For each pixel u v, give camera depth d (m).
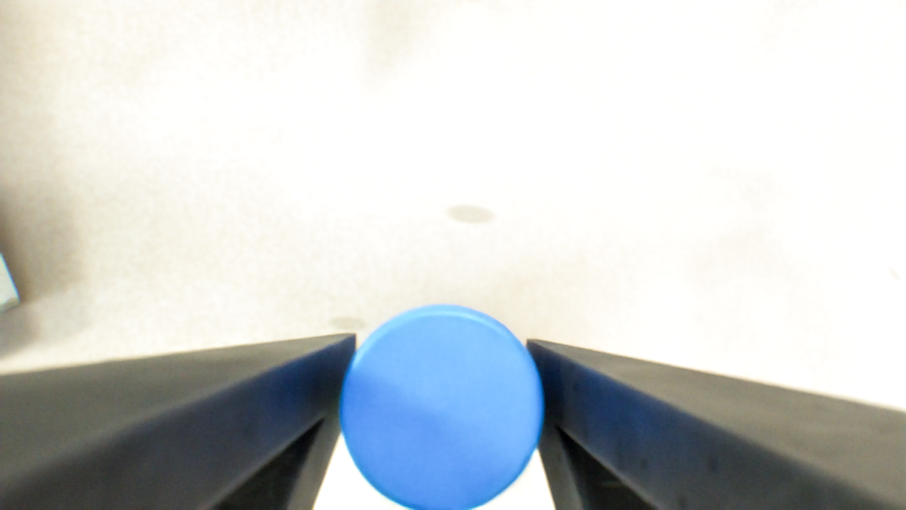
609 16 0.179
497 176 0.175
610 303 0.171
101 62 0.177
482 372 0.077
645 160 0.175
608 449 0.064
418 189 0.174
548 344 0.091
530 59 0.178
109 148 0.175
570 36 0.179
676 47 0.179
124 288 0.171
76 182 0.174
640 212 0.174
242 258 0.172
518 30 0.179
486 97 0.177
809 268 0.173
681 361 0.170
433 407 0.076
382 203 0.174
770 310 0.171
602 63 0.178
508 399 0.076
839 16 0.180
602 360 0.075
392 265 0.172
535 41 0.179
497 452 0.076
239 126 0.176
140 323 0.170
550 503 0.166
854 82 0.178
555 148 0.175
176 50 0.178
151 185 0.174
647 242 0.173
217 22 0.179
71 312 0.170
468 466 0.075
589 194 0.174
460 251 0.172
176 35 0.178
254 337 0.170
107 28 0.178
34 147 0.175
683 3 0.180
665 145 0.176
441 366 0.077
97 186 0.174
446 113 0.176
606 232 0.173
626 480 0.059
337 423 0.090
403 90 0.177
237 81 0.177
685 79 0.178
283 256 0.172
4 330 0.170
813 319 0.171
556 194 0.174
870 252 0.173
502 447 0.076
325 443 0.084
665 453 0.051
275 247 0.172
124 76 0.177
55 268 0.171
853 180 0.175
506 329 0.081
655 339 0.170
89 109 0.176
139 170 0.174
